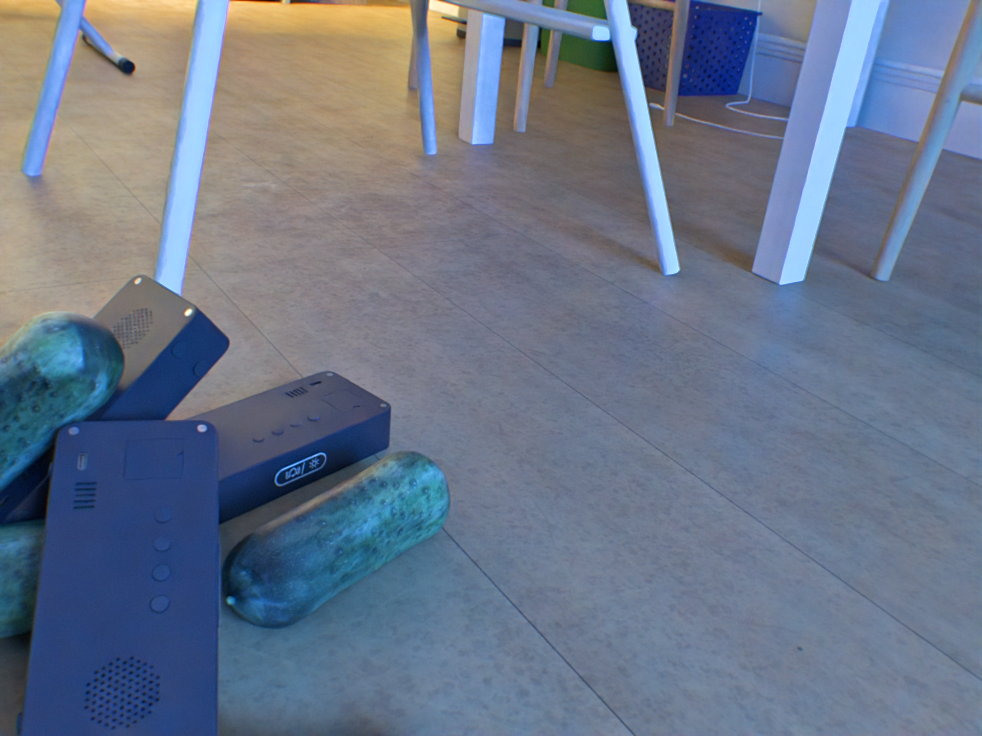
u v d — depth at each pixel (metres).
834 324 0.911
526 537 0.541
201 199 1.058
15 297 0.765
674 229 1.152
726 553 0.547
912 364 0.840
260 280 0.856
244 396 0.656
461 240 1.024
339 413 0.587
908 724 0.439
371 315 0.810
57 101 1.034
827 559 0.553
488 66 1.415
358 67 2.036
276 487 0.544
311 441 0.554
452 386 0.704
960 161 1.783
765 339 0.857
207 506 0.410
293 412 0.582
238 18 2.592
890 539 0.579
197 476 0.418
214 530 0.404
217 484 0.418
